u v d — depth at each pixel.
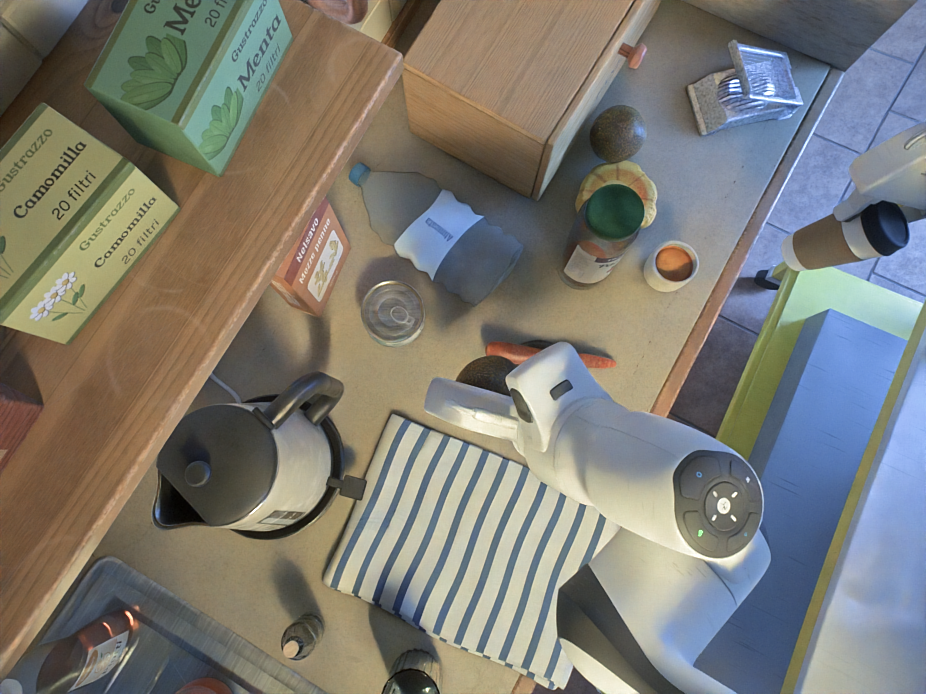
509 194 0.944
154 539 0.858
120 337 0.440
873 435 0.972
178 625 0.833
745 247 0.919
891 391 0.982
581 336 0.899
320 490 0.812
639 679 0.455
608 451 0.483
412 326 0.874
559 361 0.557
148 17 0.409
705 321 0.899
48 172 0.389
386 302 0.882
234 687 0.823
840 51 0.948
